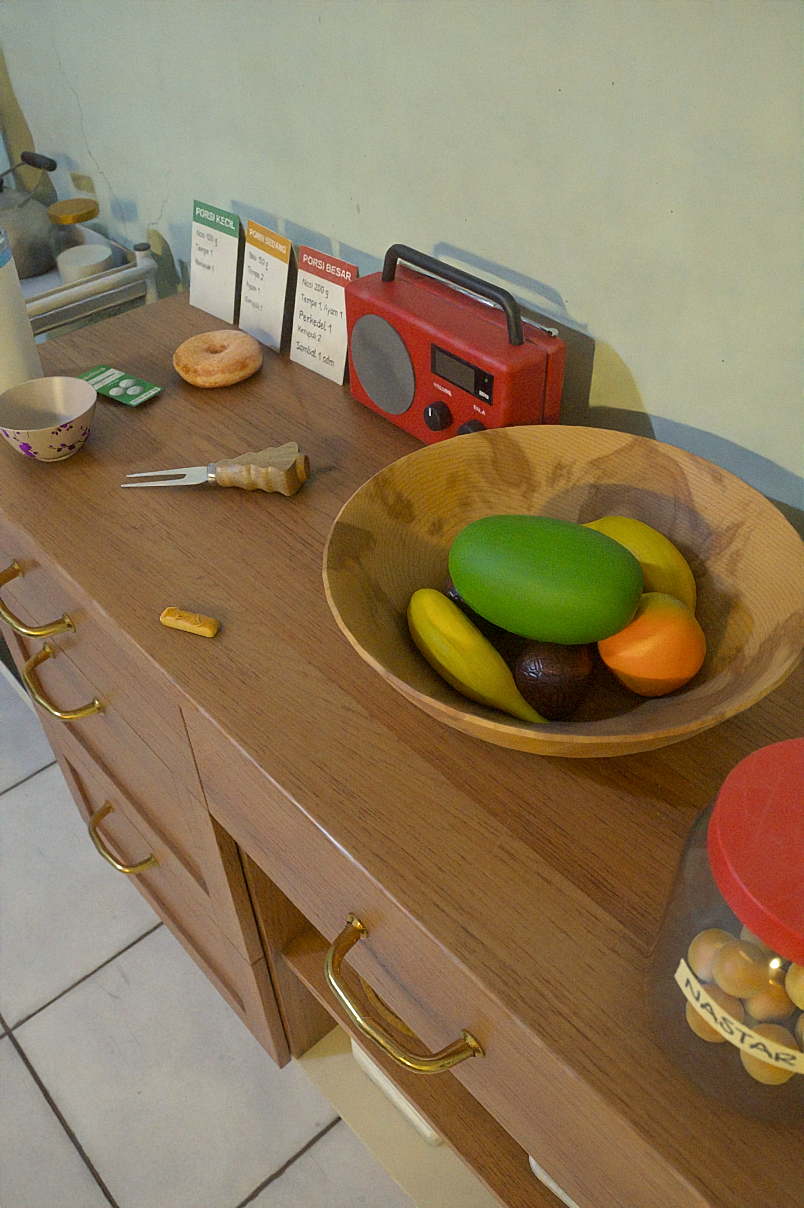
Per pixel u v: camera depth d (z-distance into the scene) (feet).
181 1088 4.079
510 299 2.444
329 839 1.860
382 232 3.146
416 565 2.259
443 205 2.874
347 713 2.096
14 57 4.581
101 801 4.249
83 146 4.471
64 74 4.278
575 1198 1.896
